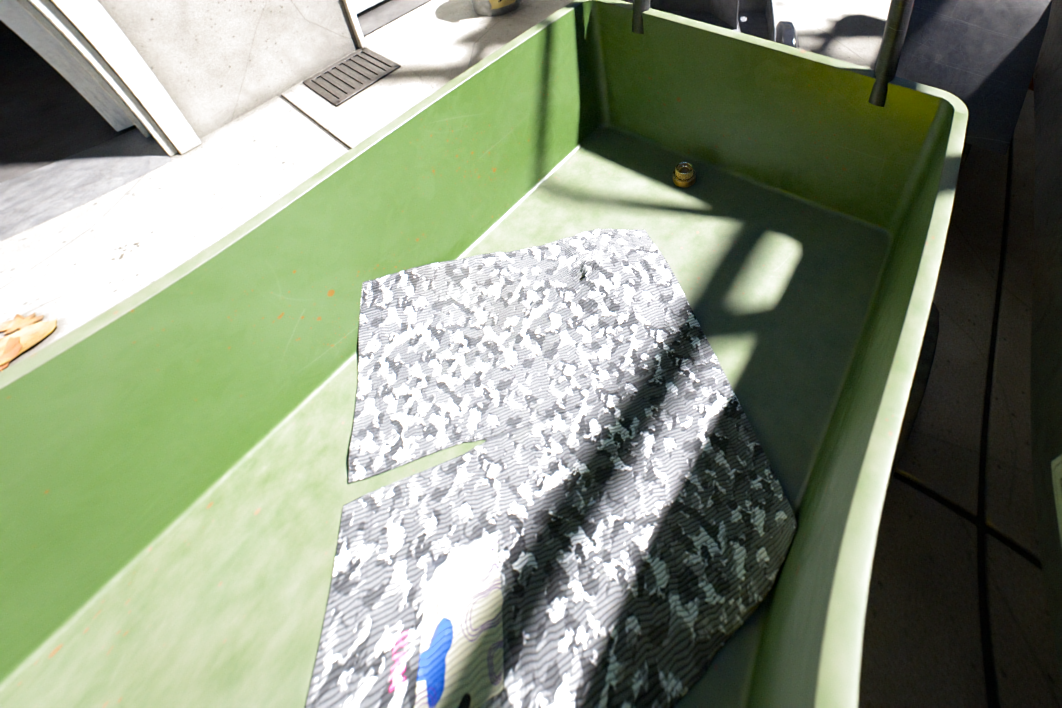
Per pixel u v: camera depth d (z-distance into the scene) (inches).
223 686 12.17
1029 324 28.98
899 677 18.01
